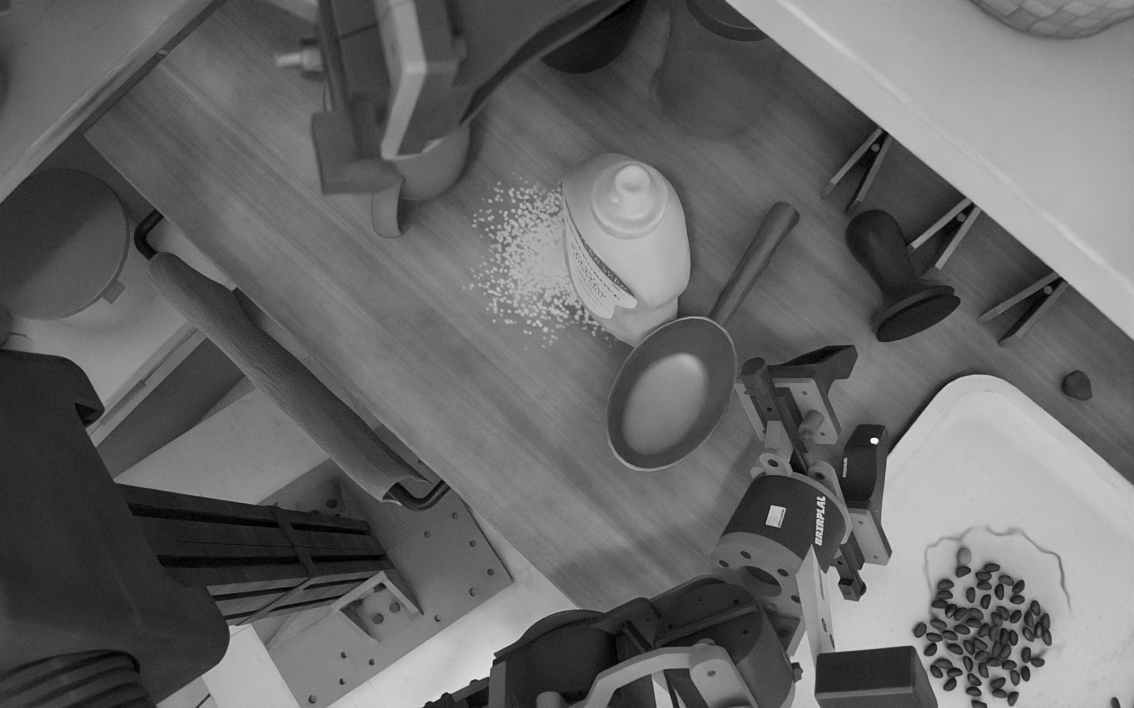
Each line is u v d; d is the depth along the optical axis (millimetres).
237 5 698
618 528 623
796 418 493
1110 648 606
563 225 665
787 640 477
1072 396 636
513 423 636
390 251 660
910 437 614
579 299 654
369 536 959
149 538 448
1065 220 256
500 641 981
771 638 438
